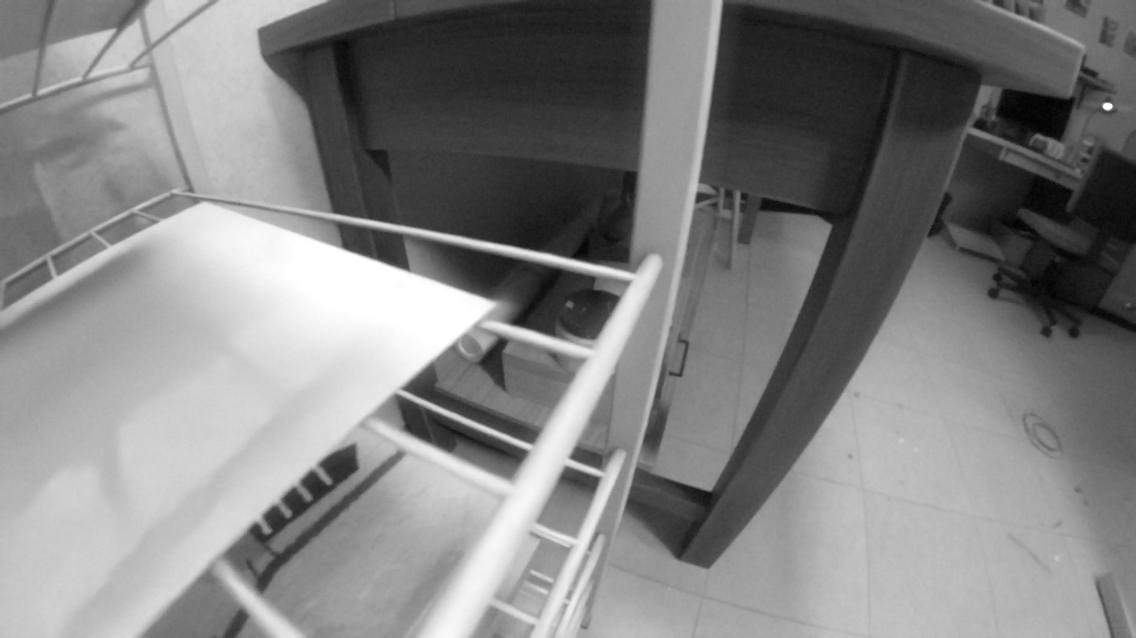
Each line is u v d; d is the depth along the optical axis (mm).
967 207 1988
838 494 715
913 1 131
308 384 86
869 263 255
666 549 652
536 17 270
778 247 1686
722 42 233
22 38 61
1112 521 478
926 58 165
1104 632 301
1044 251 1516
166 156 273
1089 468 623
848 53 200
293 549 153
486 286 958
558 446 77
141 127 241
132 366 86
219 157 328
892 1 136
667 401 677
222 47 283
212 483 62
